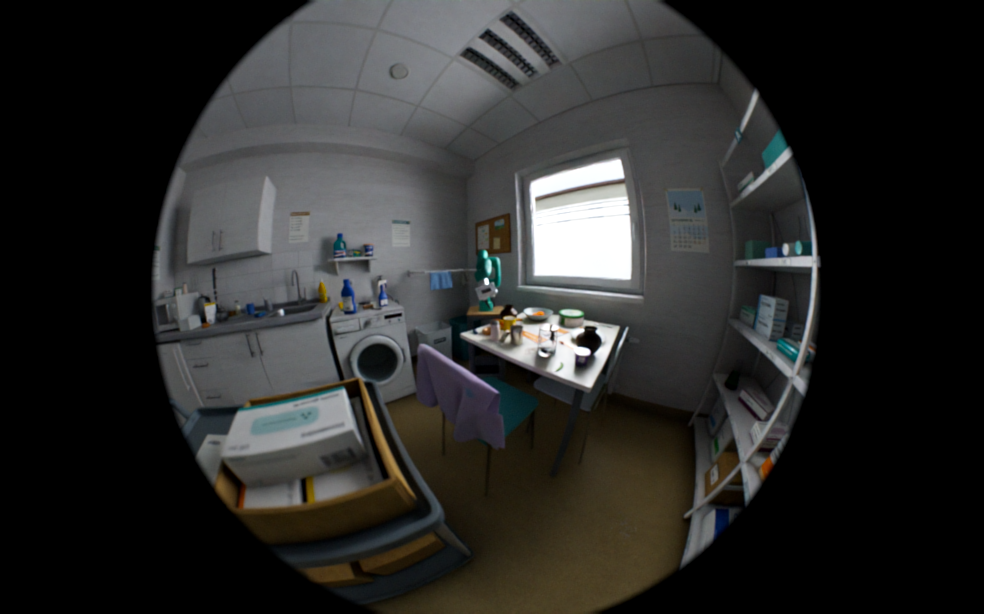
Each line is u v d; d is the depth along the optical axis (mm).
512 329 899
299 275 1115
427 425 1094
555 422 1086
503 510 488
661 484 327
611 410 1070
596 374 571
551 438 945
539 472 701
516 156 1648
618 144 945
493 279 1535
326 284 1315
